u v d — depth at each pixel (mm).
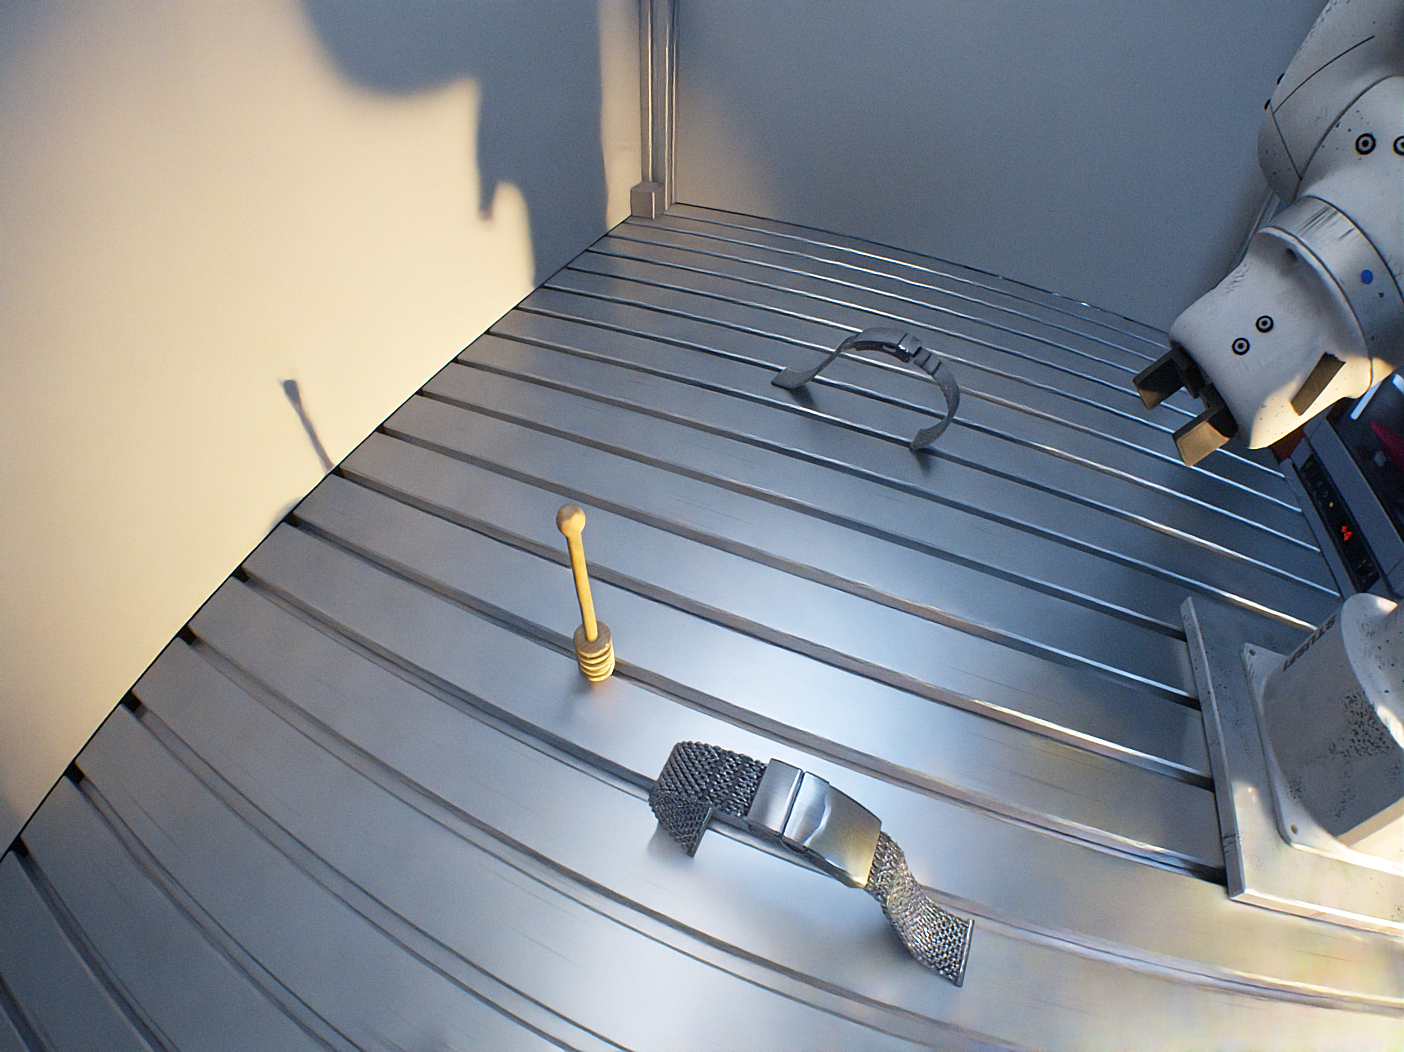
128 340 234
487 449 422
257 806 242
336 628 323
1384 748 188
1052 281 668
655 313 566
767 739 285
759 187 741
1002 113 573
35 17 138
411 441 438
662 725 288
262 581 336
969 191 644
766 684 305
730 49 638
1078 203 598
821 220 740
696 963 217
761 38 618
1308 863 217
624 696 298
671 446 431
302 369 352
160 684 277
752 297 599
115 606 257
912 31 555
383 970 205
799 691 303
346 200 344
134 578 266
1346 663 214
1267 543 393
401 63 345
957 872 242
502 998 213
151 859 225
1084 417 490
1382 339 142
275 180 290
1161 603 349
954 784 270
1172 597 352
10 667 200
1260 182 486
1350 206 141
